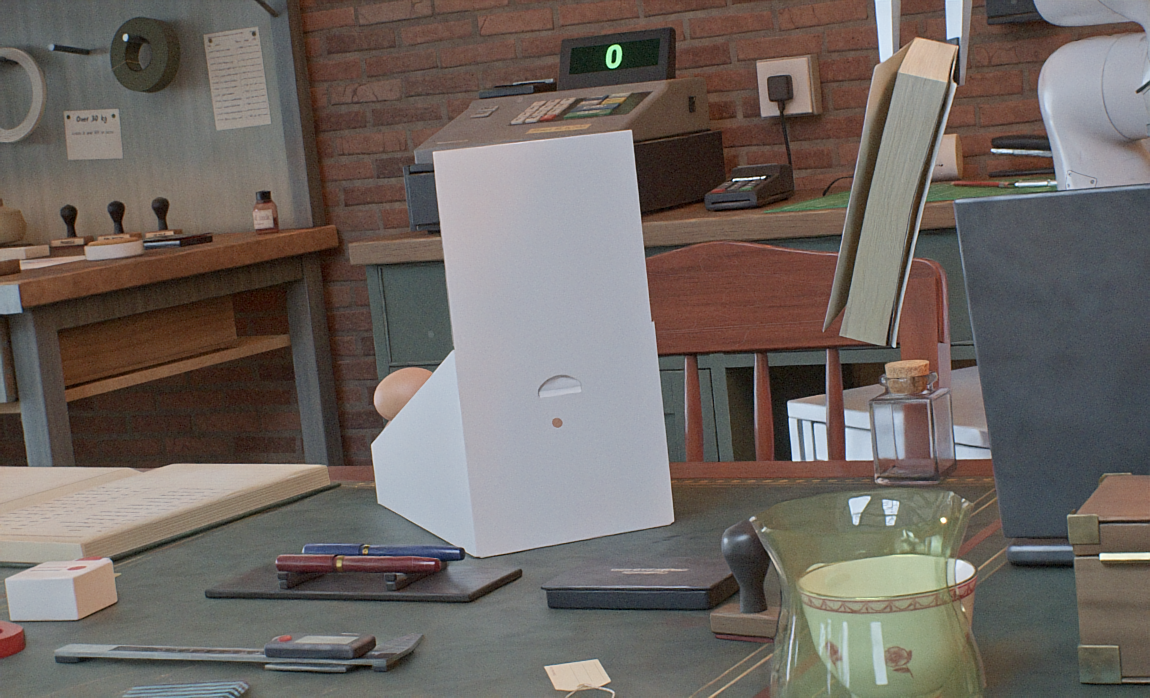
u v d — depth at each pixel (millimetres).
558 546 1529
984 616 1220
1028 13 3130
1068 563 1308
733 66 3426
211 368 4002
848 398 2054
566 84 3325
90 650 1329
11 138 4017
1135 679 1060
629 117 3109
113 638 1388
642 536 1533
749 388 3047
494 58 3621
